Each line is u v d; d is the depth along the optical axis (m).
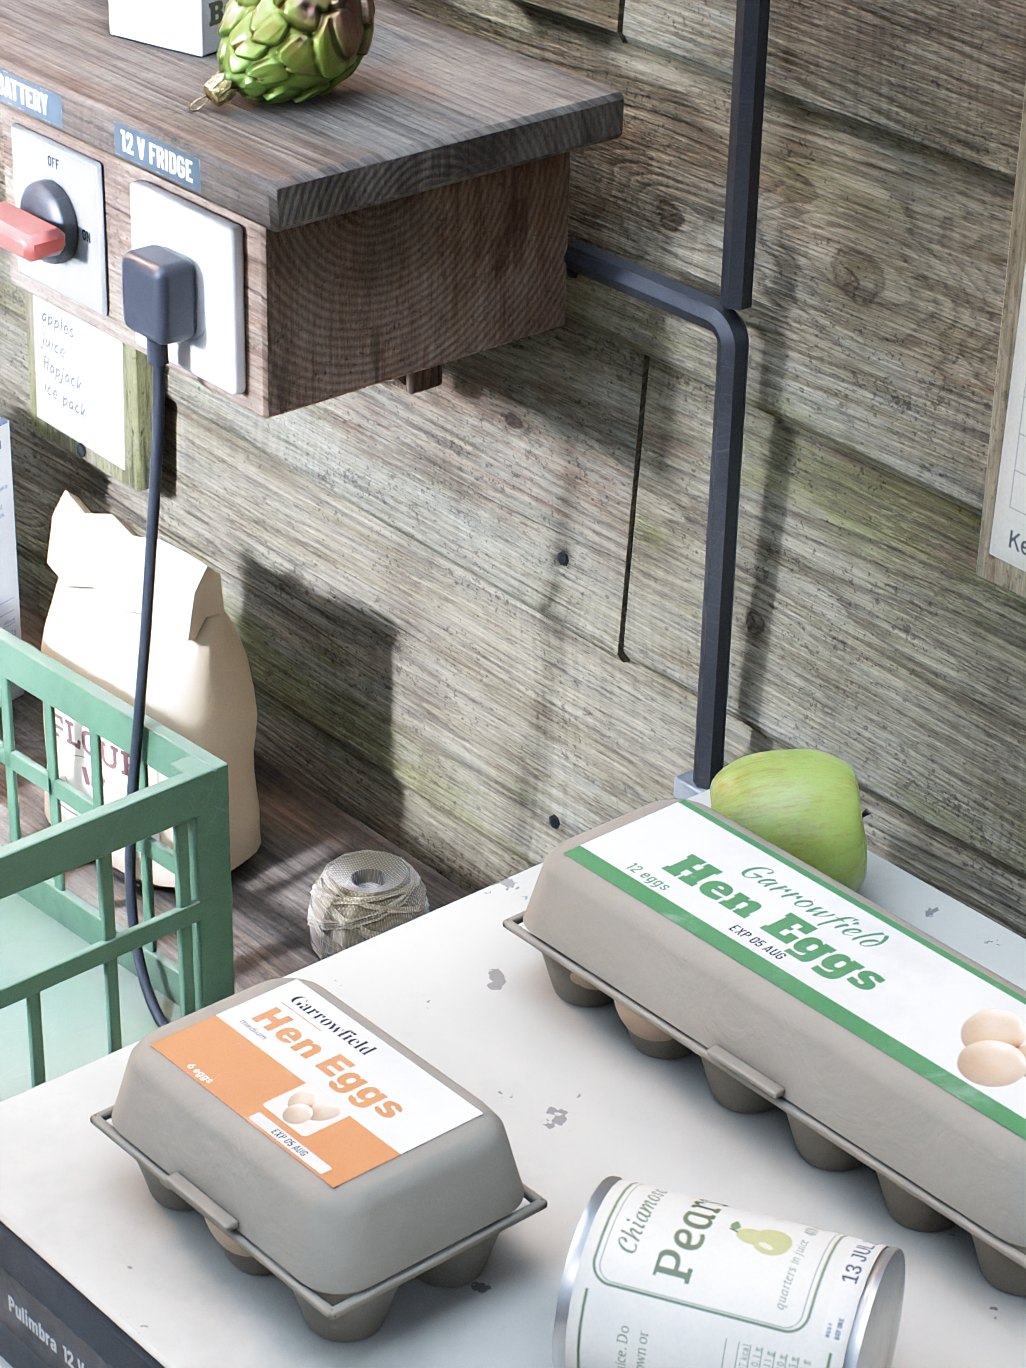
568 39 1.627
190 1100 1.209
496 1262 1.236
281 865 1.881
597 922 1.344
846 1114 1.250
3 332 2.158
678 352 1.621
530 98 1.548
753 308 1.572
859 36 1.462
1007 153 1.412
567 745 1.799
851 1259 1.121
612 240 1.639
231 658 1.804
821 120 1.506
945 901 1.473
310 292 1.518
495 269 1.594
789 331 1.557
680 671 1.694
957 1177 1.211
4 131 1.636
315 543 1.939
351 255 1.527
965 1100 1.216
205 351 1.535
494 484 1.777
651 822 1.392
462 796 1.887
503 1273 1.230
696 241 1.591
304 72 1.504
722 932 1.315
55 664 1.723
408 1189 1.169
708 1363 1.115
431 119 1.517
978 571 1.461
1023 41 1.390
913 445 1.512
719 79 1.552
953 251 1.463
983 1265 1.226
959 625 1.531
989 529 1.448
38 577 2.220
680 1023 1.314
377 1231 1.163
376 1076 1.221
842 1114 1.252
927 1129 1.220
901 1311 1.166
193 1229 1.250
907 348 1.500
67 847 1.573
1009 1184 1.193
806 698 1.625
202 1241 1.243
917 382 1.500
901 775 1.586
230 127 1.500
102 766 1.830
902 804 1.590
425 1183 1.174
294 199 1.445
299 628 1.974
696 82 1.564
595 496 1.713
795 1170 1.292
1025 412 1.409
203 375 1.543
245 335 1.521
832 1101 1.255
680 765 1.728
